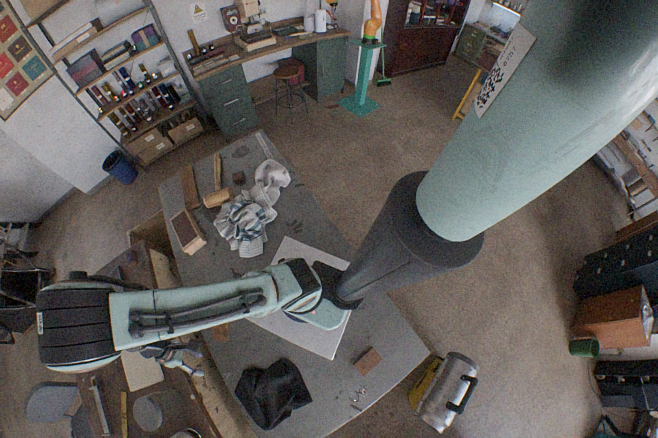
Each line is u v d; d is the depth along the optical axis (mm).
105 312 100
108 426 287
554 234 1610
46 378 839
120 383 371
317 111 2408
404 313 1368
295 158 2042
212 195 720
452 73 3137
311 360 525
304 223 728
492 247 1579
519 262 1497
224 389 521
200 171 848
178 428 338
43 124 1009
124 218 1736
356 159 2033
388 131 2241
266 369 497
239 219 717
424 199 72
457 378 887
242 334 556
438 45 2754
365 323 573
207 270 646
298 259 335
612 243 1491
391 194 91
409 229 82
